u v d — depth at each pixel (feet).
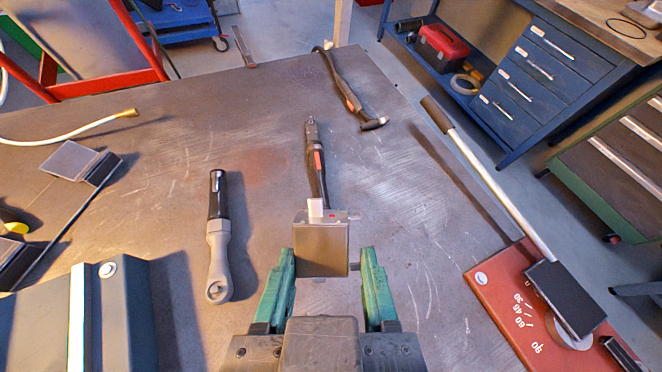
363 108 1.907
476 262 1.430
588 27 3.249
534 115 4.297
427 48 6.062
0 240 1.201
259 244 1.369
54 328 0.946
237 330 1.158
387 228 1.490
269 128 1.813
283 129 1.820
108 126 1.694
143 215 1.399
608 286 4.269
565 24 3.507
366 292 0.497
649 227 3.901
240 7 7.530
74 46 1.902
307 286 1.283
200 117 1.809
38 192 1.413
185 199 1.471
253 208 1.479
